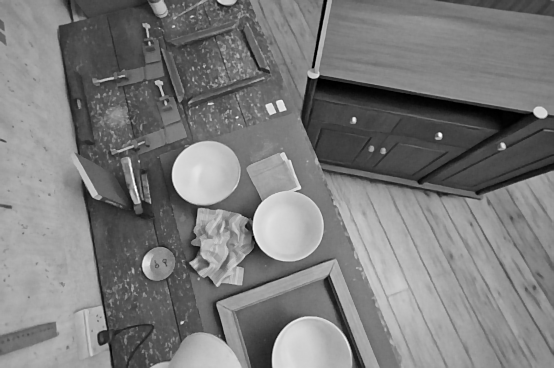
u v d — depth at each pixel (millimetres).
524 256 1756
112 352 797
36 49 906
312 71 983
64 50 1093
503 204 1850
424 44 1022
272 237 874
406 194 1865
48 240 686
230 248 843
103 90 1043
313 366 775
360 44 1020
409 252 1758
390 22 1050
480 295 1688
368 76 981
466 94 962
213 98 1029
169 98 1029
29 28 908
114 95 1037
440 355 1596
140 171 882
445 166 1436
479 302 1677
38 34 1014
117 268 862
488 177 1482
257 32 1123
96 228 896
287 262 866
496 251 1763
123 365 788
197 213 908
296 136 988
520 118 997
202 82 1054
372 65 994
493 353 1601
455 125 1104
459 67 994
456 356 1595
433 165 1477
